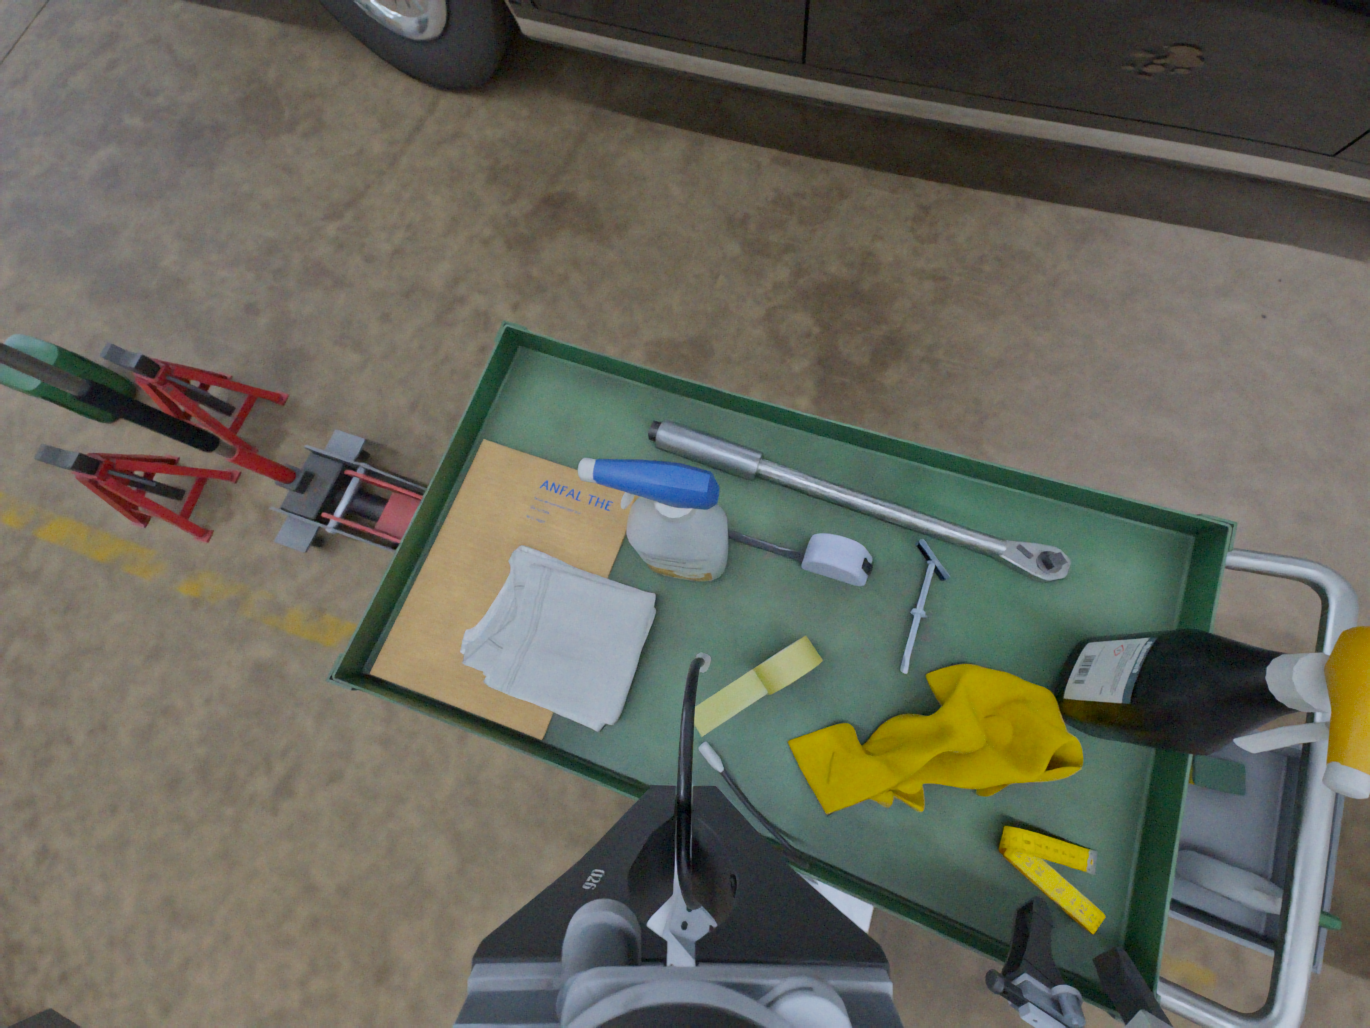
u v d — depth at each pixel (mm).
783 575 602
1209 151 1250
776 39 1294
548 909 134
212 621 1504
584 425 664
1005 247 1585
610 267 1675
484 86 1864
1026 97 1246
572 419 667
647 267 1665
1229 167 1266
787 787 552
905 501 611
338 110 1884
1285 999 441
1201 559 561
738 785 556
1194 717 405
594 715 558
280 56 1956
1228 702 387
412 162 1815
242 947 1314
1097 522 591
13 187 1910
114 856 1383
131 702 1469
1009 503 602
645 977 100
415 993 1264
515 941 124
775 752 561
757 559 609
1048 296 1540
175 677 1476
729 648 588
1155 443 1424
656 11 1326
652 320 1623
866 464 625
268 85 1930
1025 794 537
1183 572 573
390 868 1327
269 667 1463
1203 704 399
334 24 1972
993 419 1471
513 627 592
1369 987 1138
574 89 1835
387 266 1732
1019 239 1587
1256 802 1224
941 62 1225
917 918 496
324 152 1848
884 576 594
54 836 1405
